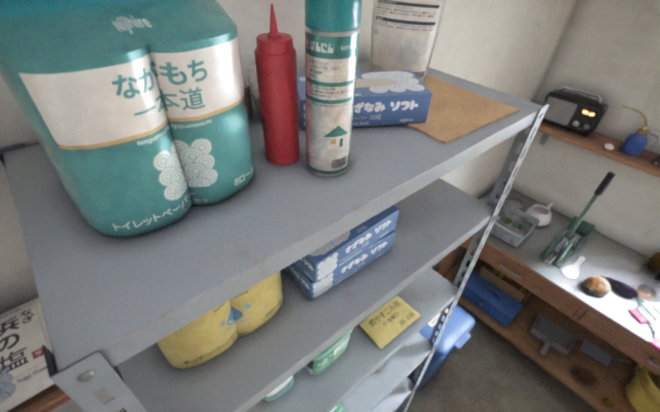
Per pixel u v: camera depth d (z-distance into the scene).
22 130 0.533
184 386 0.542
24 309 0.633
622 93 1.604
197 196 0.423
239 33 0.670
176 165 0.381
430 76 0.821
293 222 0.425
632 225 1.782
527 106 0.714
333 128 0.451
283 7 0.701
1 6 0.288
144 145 0.340
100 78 0.285
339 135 0.461
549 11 1.467
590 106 1.619
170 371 0.559
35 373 0.546
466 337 1.702
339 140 0.466
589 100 1.648
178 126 0.364
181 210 0.406
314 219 0.430
